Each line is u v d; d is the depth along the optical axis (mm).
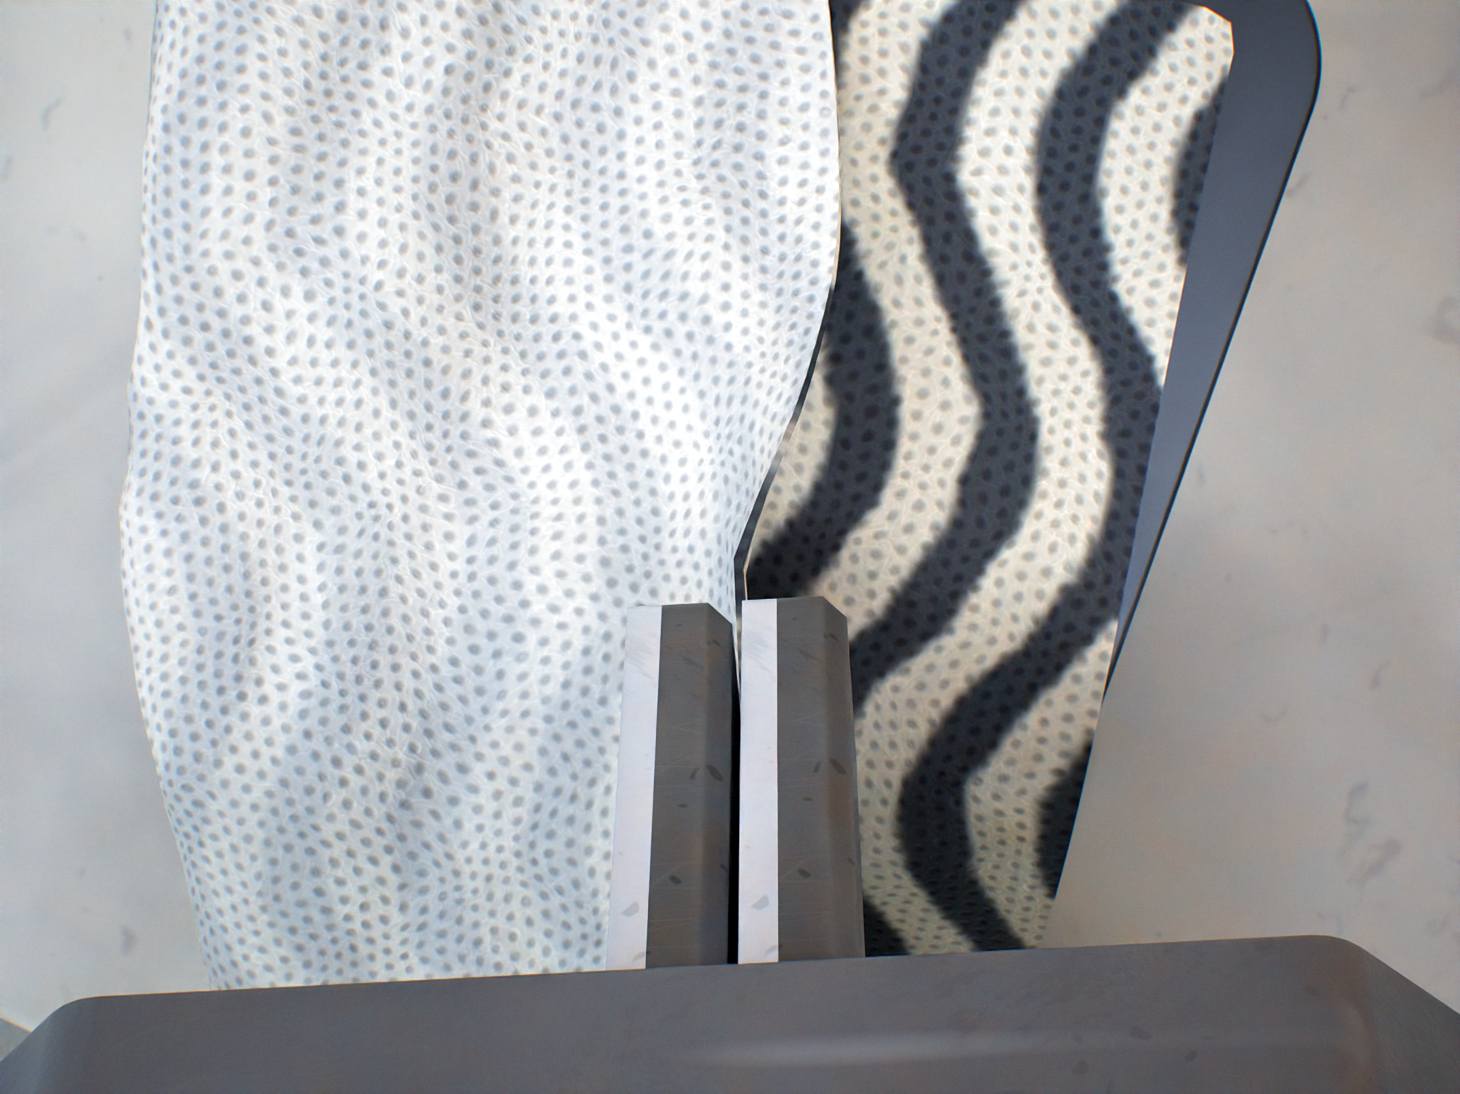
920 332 335
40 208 377
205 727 338
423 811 339
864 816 337
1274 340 380
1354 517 380
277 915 346
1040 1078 238
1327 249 380
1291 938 246
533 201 333
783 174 330
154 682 338
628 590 333
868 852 340
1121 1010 242
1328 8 380
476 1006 247
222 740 339
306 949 346
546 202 333
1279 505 380
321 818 341
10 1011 379
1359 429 380
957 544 333
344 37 329
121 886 378
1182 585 380
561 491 333
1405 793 380
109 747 378
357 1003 248
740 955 265
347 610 335
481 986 249
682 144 333
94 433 377
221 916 349
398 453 333
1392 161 380
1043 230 335
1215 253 337
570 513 333
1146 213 336
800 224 328
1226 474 380
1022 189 336
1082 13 336
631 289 333
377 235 330
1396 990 247
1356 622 380
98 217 377
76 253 377
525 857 338
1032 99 336
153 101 330
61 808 378
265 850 343
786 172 330
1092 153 336
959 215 336
